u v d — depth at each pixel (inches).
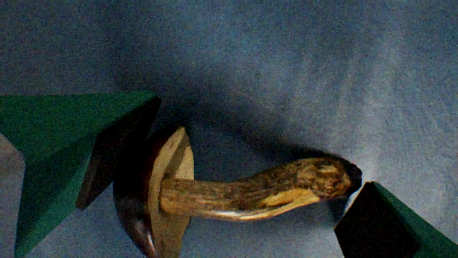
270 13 3.59
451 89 3.19
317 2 3.63
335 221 2.69
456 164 2.81
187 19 3.57
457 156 2.85
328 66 3.36
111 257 2.49
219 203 2.06
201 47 3.45
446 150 2.90
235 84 3.30
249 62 3.39
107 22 3.56
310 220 2.71
